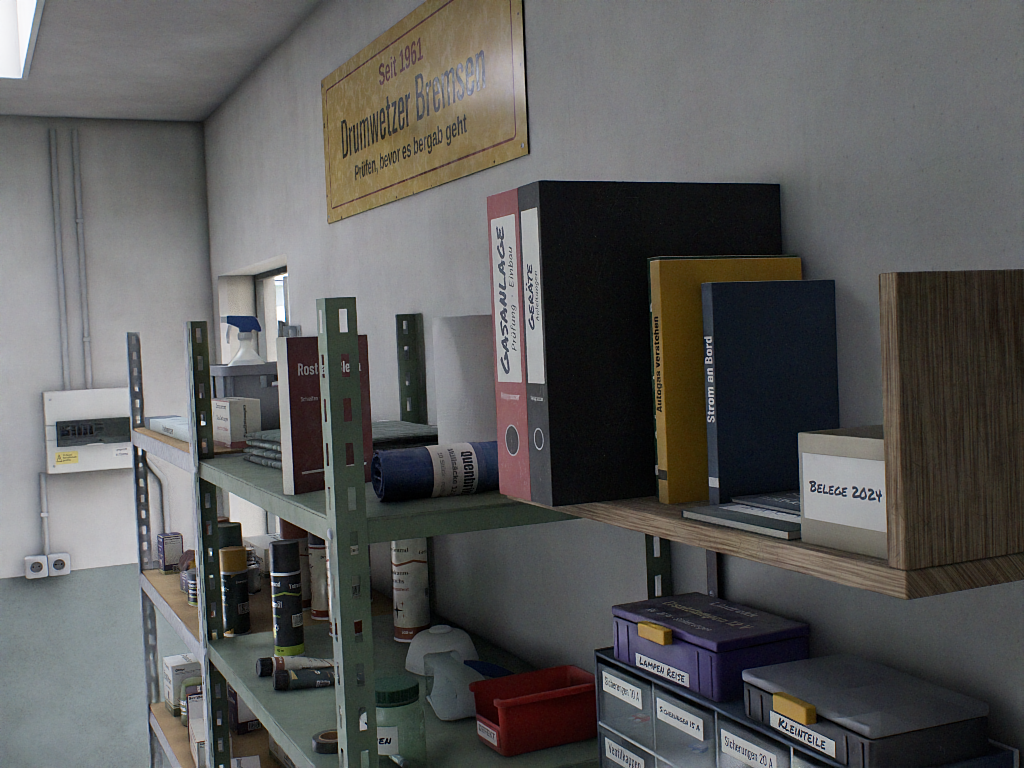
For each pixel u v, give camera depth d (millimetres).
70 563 3983
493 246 1242
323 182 2828
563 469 1151
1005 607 1017
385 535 1340
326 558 2126
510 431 1230
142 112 3935
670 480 1129
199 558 2140
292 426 1555
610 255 1169
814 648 1254
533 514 1419
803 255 1235
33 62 3202
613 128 1575
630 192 1177
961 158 1034
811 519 892
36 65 3236
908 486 784
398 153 2328
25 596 3925
